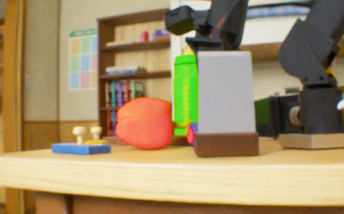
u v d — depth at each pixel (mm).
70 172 429
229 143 440
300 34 524
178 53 2488
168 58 3592
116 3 3830
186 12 619
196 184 374
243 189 357
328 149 498
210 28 547
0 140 3745
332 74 560
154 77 3598
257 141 439
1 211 3604
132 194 399
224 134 441
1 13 4443
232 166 362
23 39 3583
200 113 452
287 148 551
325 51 506
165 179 386
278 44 2630
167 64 3594
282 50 537
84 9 3974
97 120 3869
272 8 2401
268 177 348
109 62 3705
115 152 558
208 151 440
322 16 513
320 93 511
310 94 519
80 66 3968
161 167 388
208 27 560
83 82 3949
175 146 683
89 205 498
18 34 3503
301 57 514
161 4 3646
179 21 621
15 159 462
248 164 360
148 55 3668
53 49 4011
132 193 399
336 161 349
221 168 365
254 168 354
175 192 382
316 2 518
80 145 526
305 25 520
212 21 587
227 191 362
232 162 383
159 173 388
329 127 508
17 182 459
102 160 433
